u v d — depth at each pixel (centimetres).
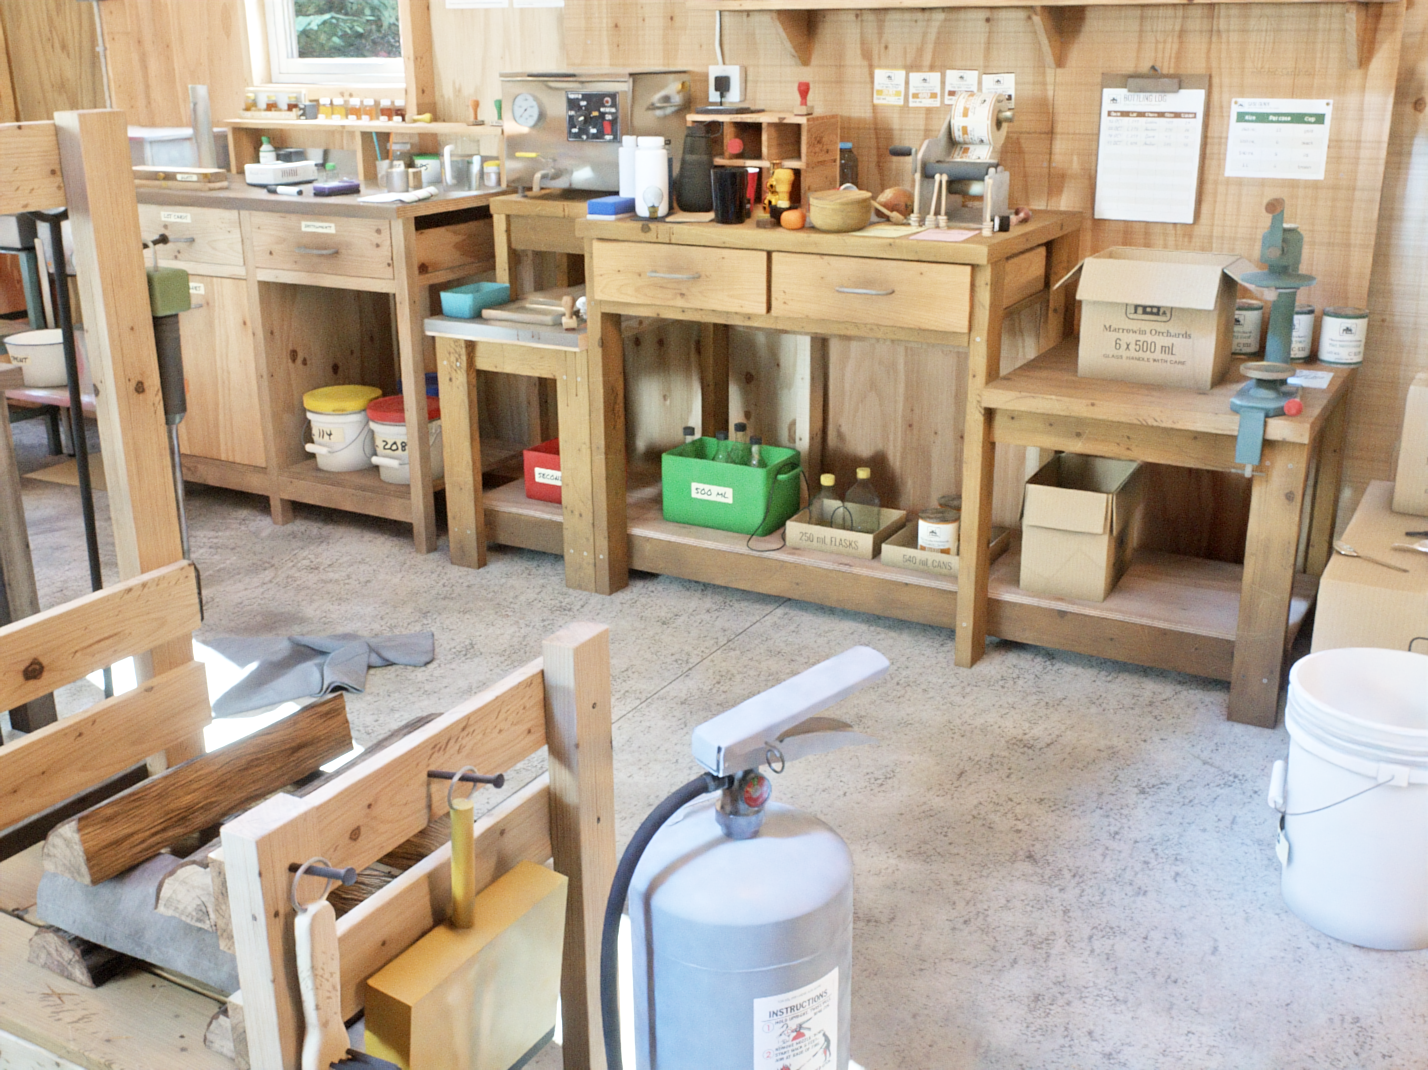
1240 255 301.5
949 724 295.0
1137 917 230.6
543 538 379.7
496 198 376.8
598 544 360.1
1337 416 318.4
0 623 287.7
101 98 500.4
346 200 375.2
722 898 126.1
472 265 397.6
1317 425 277.0
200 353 413.2
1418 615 236.6
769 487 354.8
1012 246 301.7
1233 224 326.3
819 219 306.4
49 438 487.1
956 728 293.3
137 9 481.0
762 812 131.7
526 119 366.5
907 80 352.9
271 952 114.8
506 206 375.6
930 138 354.2
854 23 355.3
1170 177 328.3
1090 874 242.4
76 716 169.1
